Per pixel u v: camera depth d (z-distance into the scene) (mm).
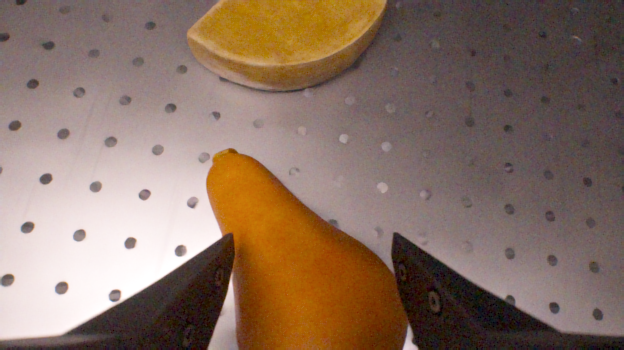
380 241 177
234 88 192
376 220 180
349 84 200
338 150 188
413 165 190
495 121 203
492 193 190
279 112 190
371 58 206
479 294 83
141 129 180
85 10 195
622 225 193
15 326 151
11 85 179
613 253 188
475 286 87
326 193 181
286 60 170
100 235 164
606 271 185
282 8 175
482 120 202
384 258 175
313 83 191
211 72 193
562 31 226
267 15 173
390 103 200
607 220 193
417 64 208
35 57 185
